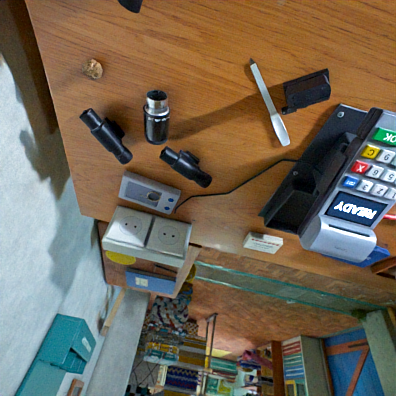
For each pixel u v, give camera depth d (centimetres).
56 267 75.4
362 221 34.6
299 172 44.2
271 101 35.4
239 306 377.9
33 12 31.4
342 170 31.7
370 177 31.4
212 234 64.1
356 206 33.5
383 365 291.6
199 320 467.9
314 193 35.9
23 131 45.3
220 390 729.5
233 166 45.8
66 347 81.0
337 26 28.2
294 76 32.6
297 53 30.6
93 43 33.0
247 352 481.7
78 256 92.6
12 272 53.6
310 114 36.2
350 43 29.2
